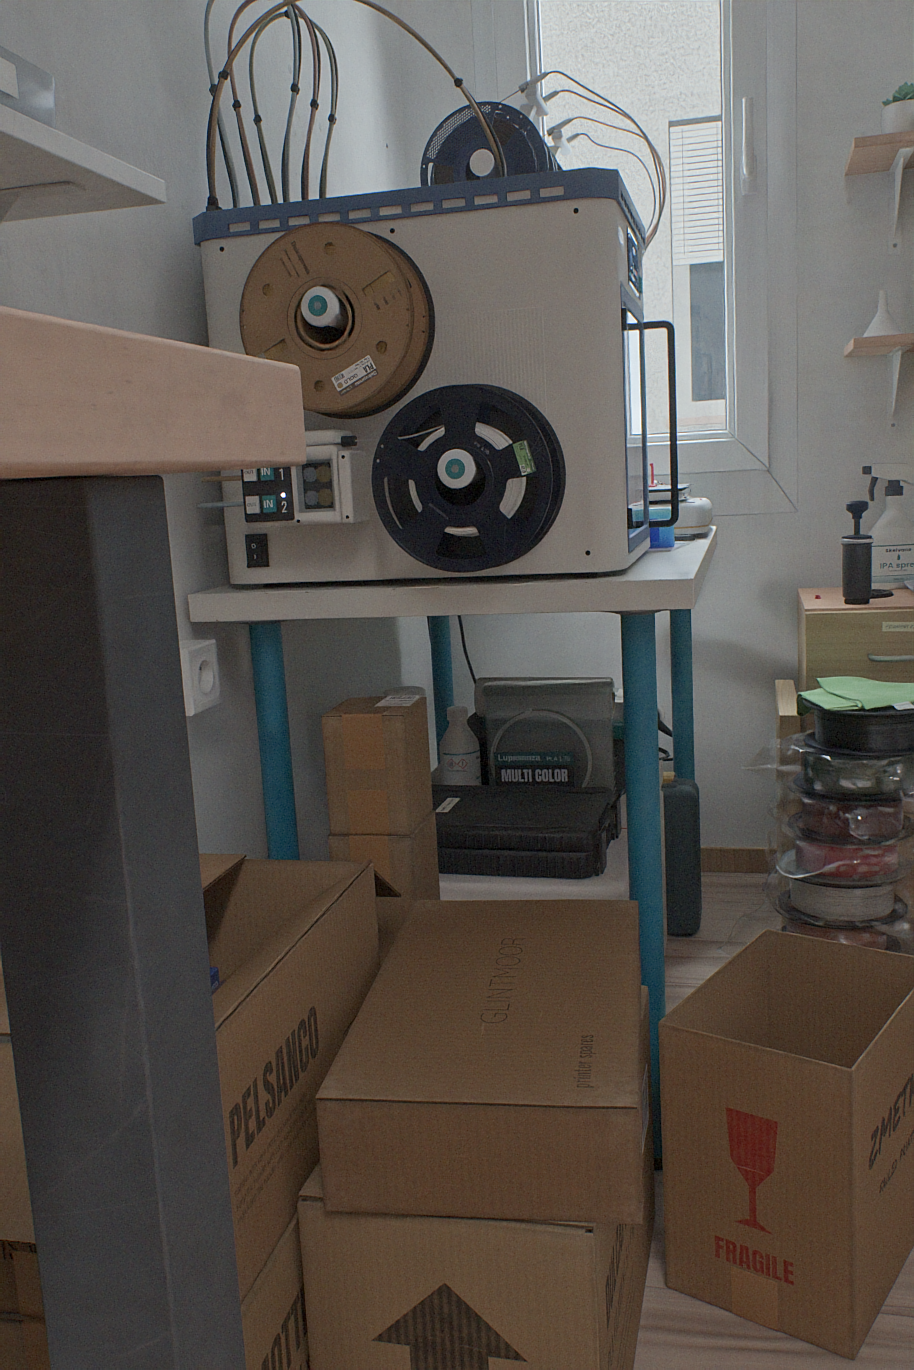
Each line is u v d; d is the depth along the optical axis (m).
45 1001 0.313
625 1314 1.113
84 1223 0.323
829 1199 1.152
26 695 0.299
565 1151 0.931
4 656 0.298
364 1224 0.983
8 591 0.295
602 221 1.293
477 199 1.311
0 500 0.291
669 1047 1.230
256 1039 0.941
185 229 1.487
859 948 1.393
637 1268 1.216
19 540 0.291
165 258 1.435
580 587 1.337
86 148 0.888
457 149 1.842
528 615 2.561
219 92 1.439
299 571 1.436
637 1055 0.994
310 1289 1.008
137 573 0.307
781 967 1.454
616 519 1.350
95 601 0.289
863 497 2.360
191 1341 0.331
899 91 2.113
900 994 1.372
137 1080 0.311
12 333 0.206
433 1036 1.048
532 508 1.354
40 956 0.311
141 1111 0.312
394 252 1.329
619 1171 0.927
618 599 1.329
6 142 0.812
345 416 1.385
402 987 1.151
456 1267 0.969
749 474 2.403
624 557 1.367
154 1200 0.316
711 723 2.509
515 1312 0.963
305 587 1.458
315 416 1.396
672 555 1.630
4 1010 0.915
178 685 0.328
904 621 2.036
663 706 2.527
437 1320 0.982
